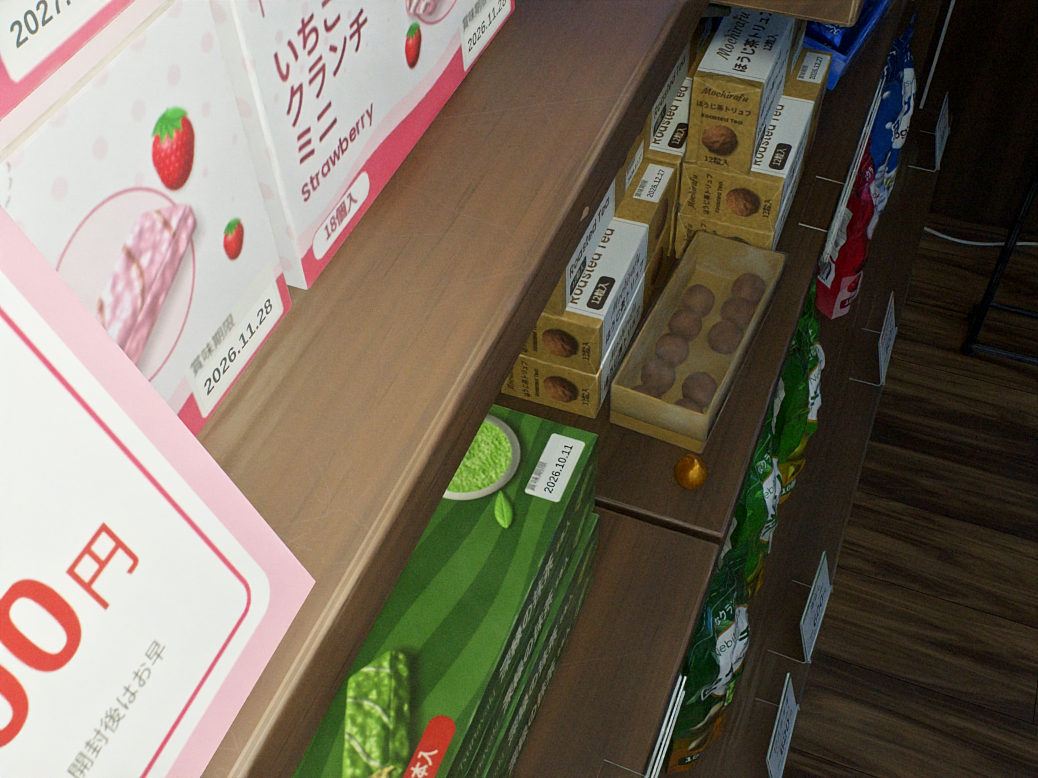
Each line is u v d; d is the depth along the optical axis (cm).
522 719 55.8
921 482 178.9
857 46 93.8
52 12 19.0
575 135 32.7
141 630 19.5
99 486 18.8
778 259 77.9
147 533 19.6
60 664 18.1
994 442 183.4
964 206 217.2
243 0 22.8
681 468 68.5
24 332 17.6
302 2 24.9
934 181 156.2
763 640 111.9
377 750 44.9
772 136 78.0
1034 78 193.1
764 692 108.4
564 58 35.2
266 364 27.3
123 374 19.2
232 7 22.7
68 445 18.3
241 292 26.0
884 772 149.0
